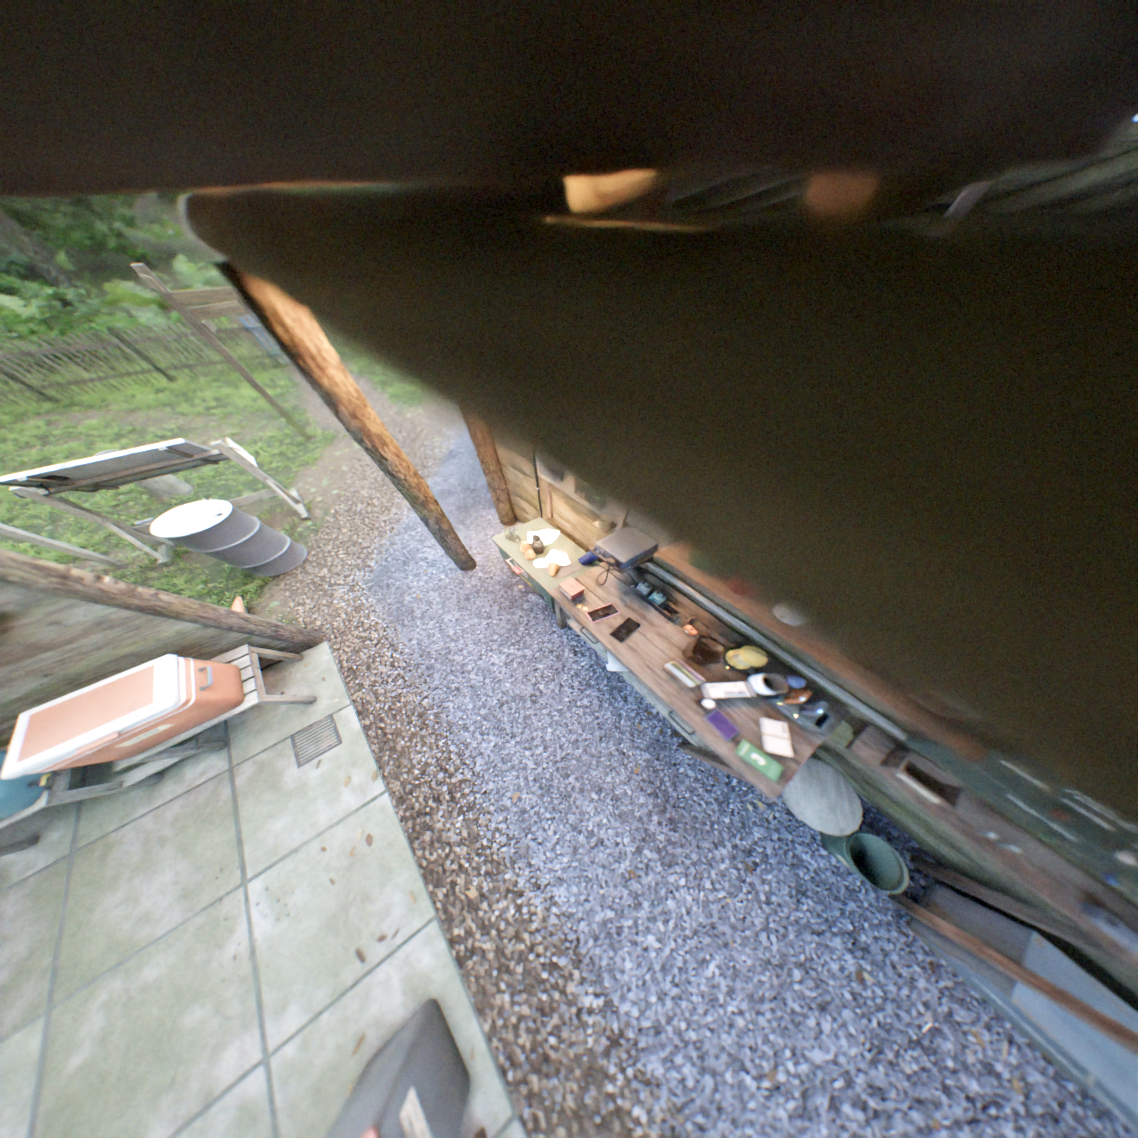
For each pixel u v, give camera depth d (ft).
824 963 3.805
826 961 3.816
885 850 4.169
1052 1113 3.144
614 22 0.269
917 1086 3.254
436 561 8.511
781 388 0.177
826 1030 3.482
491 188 0.379
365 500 10.447
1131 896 2.521
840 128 0.456
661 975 3.762
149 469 7.397
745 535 0.219
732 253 0.196
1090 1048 2.793
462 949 3.919
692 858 4.466
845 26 0.360
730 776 5.090
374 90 0.235
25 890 4.340
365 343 0.626
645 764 5.279
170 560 8.583
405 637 6.933
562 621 6.314
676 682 3.829
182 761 5.365
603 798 4.935
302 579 8.131
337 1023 3.565
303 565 8.465
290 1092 3.285
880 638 0.189
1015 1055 3.361
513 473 7.063
